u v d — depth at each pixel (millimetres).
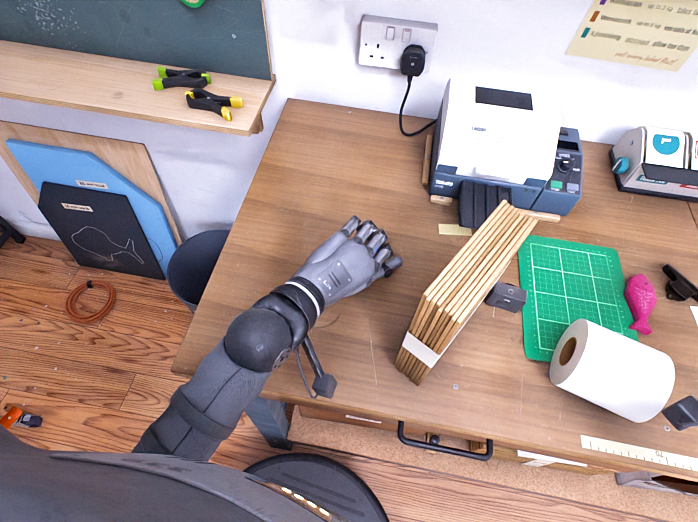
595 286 678
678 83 779
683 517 1109
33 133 1224
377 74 873
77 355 1493
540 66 798
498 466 1158
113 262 1639
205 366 421
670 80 777
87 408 1393
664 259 717
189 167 1234
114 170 1278
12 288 1634
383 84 889
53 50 931
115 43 894
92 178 1300
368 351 603
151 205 1348
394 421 676
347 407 564
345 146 850
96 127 1166
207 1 782
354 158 831
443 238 725
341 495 1050
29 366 1465
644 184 783
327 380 483
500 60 802
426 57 793
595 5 697
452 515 1259
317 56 864
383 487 1294
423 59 774
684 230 756
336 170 810
